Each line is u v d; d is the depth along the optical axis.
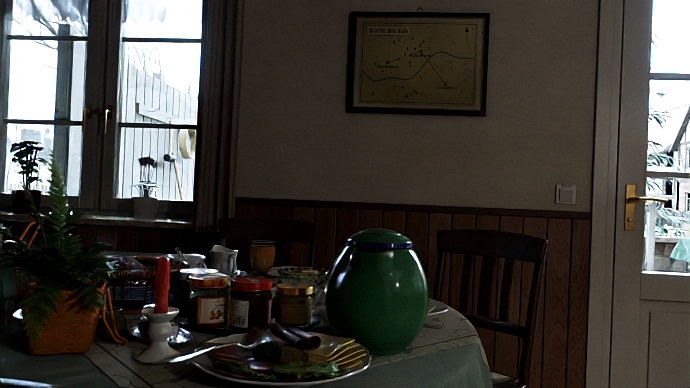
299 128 2.338
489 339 2.253
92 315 0.794
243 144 2.358
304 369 0.673
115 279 1.038
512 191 2.258
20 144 2.463
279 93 2.347
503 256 1.776
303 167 2.335
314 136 2.332
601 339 2.207
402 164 2.298
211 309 0.947
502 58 2.267
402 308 0.821
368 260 0.813
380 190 2.305
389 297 0.815
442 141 2.285
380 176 2.306
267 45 2.354
